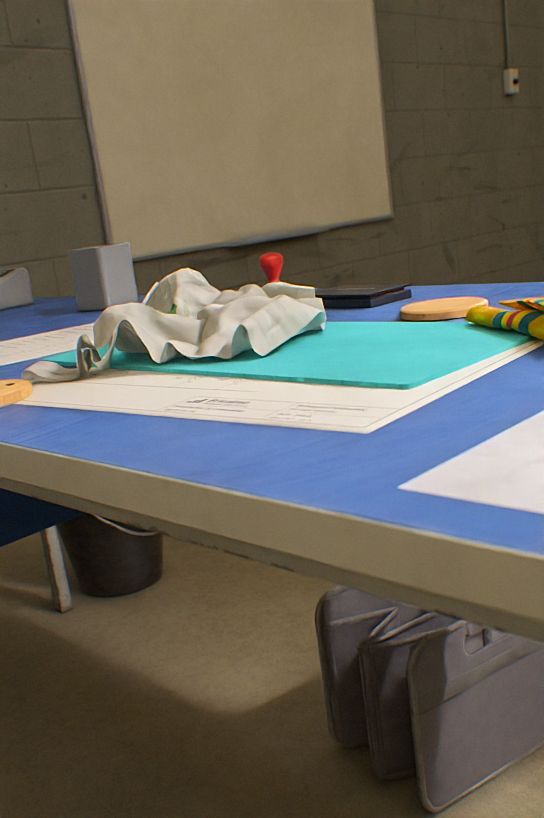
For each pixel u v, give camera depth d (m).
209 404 0.594
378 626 1.298
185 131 2.900
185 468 0.451
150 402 0.626
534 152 4.605
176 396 0.635
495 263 4.412
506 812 1.209
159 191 2.843
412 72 3.786
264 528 0.394
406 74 3.757
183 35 2.862
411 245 3.884
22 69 2.475
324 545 0.368
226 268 3.097
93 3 2.610
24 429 0.592
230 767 1.385
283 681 1.615
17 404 0.684
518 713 1.294
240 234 3.117
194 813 1.289
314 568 0.425
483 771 1.267
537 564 0.295
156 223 2.845
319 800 1.282
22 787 1.402
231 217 3.079
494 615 0.355
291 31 3.218
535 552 0.298
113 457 0.491
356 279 3.625
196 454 0.475
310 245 3.405
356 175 3.553
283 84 3.211
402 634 1.290
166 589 2.082
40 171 2.542
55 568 2.001
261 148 3.157
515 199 4.503
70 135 2.603
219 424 0.535
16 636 1.938
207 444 0.492
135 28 2.725
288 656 1.702
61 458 0.510
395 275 3.817
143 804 1.324
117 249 1.363
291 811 1.267
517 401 0.499
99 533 2.008
